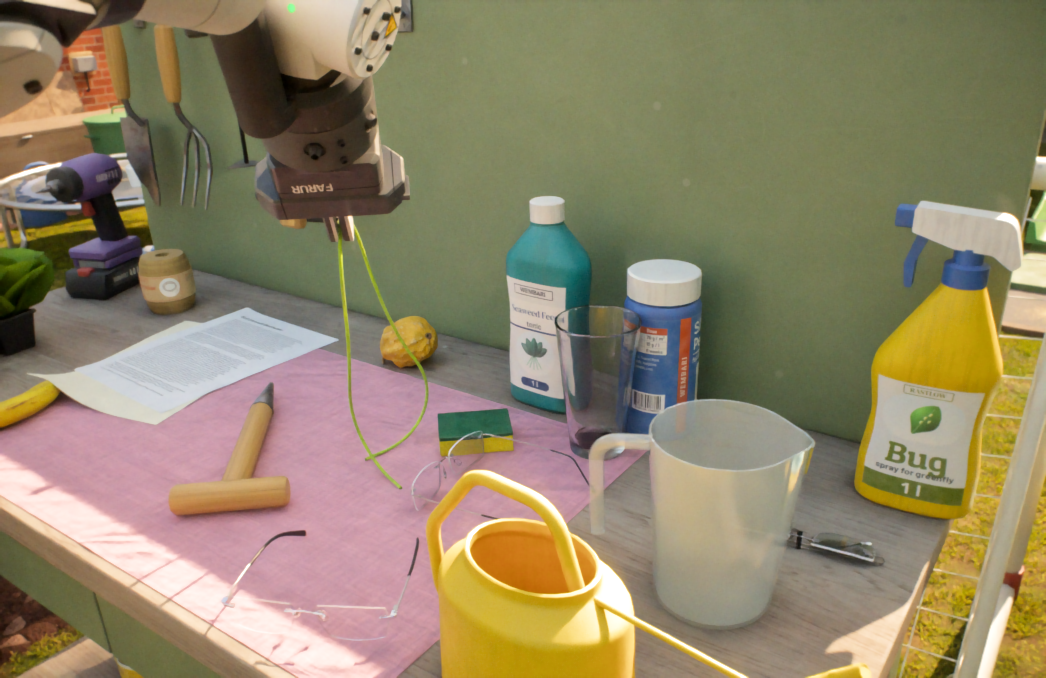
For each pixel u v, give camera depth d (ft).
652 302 2.891
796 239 2.917
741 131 2.897
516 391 3.399
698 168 3.033
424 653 2.162
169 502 2.693
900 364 2.492
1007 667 5.766
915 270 2.728
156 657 2.747
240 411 3.399
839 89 2.671
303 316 4.349
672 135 3.046
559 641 1.735
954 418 2.481
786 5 2.675
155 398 3.514
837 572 2.405
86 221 17.401
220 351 3.939
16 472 3.017
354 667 2.121
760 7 2.722
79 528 2.698
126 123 4.747
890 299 2.805
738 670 2.080
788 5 2.672
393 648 2.177
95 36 26.310
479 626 1.800
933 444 2.537
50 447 3.174
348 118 1.968
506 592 1.789
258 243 4.659
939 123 2.543
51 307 4.576
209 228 4.874
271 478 2.746
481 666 1.837
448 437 3.003
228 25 1.519
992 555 4.936
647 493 2.794
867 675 1.412
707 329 3.238
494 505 2.750
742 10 2.757
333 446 3.126
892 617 2.233
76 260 4.701
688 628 2.218
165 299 4.370
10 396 3.592
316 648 2.185
